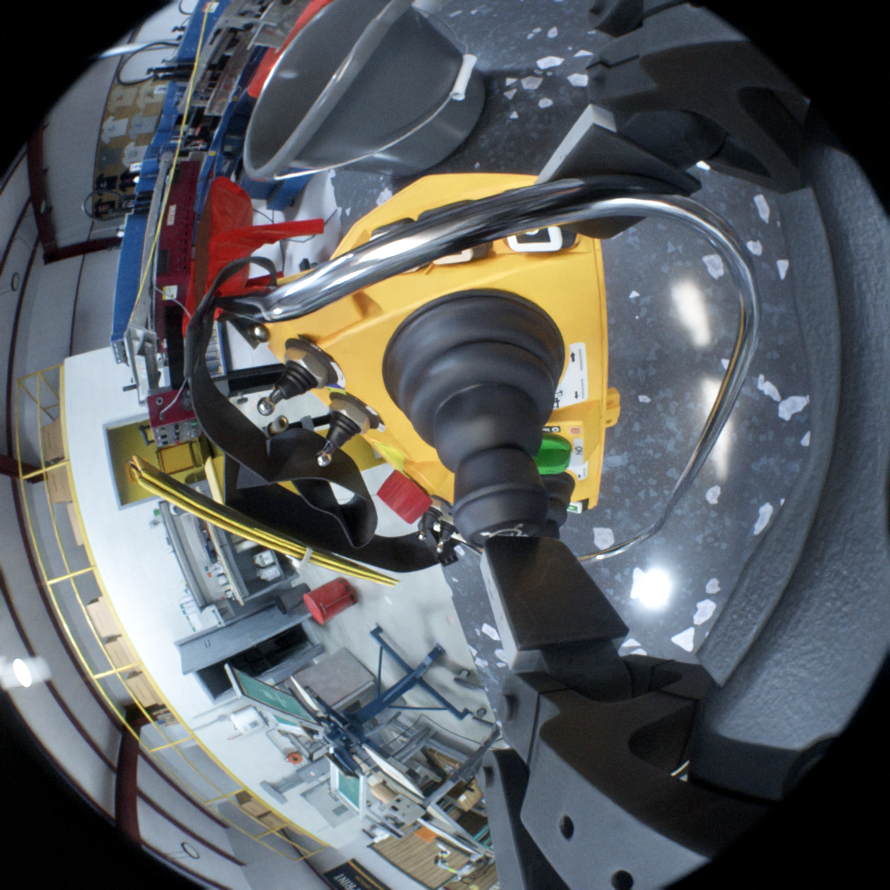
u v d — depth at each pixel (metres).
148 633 2.467
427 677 2.286
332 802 2.637
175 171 0.749
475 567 0.502
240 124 1.240
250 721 2.690
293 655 4.273
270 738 2.998
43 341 3.088
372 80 0.172
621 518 0.330
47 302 3.041
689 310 0.234
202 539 3.161
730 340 0.211
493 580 0.063
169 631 2.707
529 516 0.074
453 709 2.021
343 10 0.133
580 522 0.367
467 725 2.122
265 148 0.305
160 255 0.736
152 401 0.813
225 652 2.573
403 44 0.143
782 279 0.148
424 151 0.314
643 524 0.312
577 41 0.157
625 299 0.277
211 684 4.093
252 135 0.288
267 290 0.058
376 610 2.508
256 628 3.171
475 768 2.333
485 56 0.247
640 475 0.307
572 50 0.172
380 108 0.213
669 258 0.232
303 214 2.025
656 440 0.288
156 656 2.414
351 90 0.174
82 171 2.009
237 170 1.600
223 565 3.097
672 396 0.268
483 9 0.186
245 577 3.755
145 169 0.738
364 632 2.844
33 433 2.876
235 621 3.441
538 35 0.180
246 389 1.211
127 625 2.276
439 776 2.512
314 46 0.202
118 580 2.404
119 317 0.781
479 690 1.638
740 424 0.220
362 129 0.235
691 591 0.273
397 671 2.637
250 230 1.100
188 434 1.080
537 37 0.184
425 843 1.769
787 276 0.143
